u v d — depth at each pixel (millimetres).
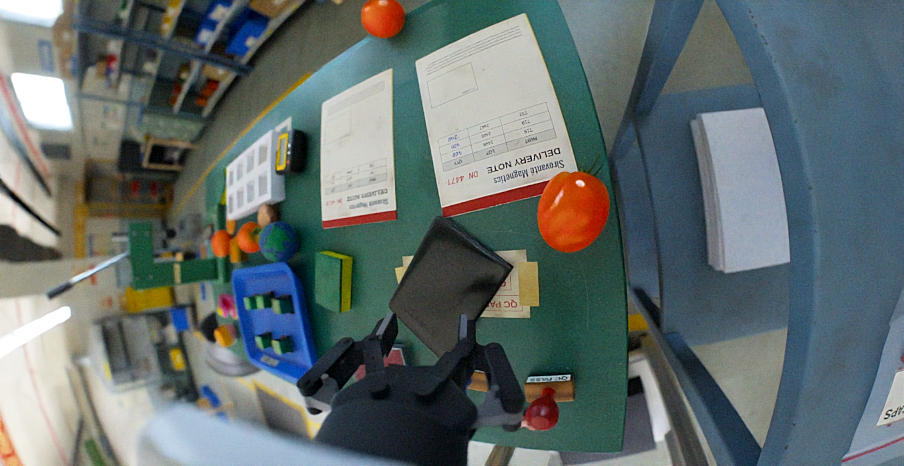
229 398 2879
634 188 739
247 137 542
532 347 264
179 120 2341
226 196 588
